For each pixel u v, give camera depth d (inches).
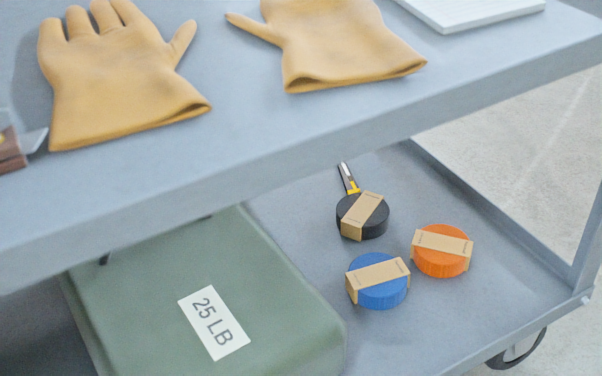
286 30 19.78
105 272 26.59
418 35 19.73
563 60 16.88
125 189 14.23
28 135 15.54
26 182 14.63
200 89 17.70
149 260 27.02
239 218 28.90
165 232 28.40
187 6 22.54
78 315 25.48
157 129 16.16
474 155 45.87
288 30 19.80
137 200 12.38
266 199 35.06
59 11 22.78
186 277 26.12
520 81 16.45
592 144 46.20
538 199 41.64
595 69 54.94
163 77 17.47
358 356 26.50
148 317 24.52
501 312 27.96
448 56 18.51
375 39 18.82
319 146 14.06
